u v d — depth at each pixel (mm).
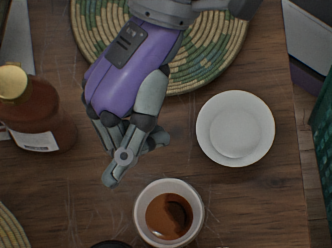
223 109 1104
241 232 1081
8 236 999
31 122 946
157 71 842
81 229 1084
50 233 1084
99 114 851
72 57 1127
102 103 844
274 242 1078
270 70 1120
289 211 1085
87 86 866
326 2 1736
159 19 831
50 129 999
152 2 825
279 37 1129
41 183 1096
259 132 1100
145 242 1080
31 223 1086
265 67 1121
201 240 1080
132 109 845
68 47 1129
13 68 895
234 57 1107
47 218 1087
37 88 926
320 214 1910
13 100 894
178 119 1109
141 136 846
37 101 927
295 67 1816
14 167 1100
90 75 872
